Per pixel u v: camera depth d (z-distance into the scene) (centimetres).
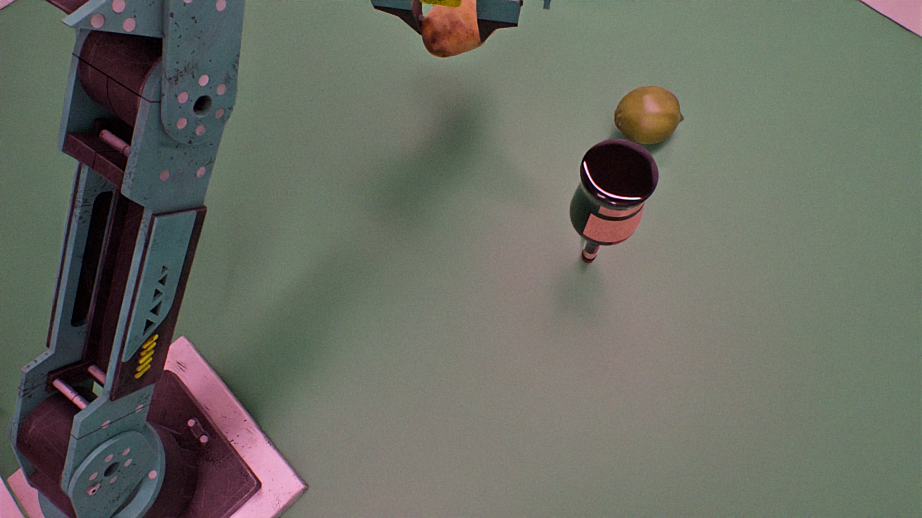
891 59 73.3
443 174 68.0
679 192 66.2
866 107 70.4
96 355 42.3
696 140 69.0
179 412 54.4
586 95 72.1
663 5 77.8
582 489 53.8
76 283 37.8
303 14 78.9
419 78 73.8
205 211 36.1
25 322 61.9
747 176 66.8
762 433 55.4
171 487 47.6
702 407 56.5
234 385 58.6
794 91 71.6
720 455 54.7
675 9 77.5
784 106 70.7
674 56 74.2
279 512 52.5
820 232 63.7
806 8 77.1
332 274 63.2
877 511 52.3
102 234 38.3
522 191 66.8
